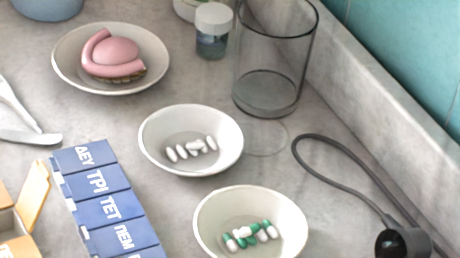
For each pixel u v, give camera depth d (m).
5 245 0.689
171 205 0.770
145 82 0.860
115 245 0.698
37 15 0.926
